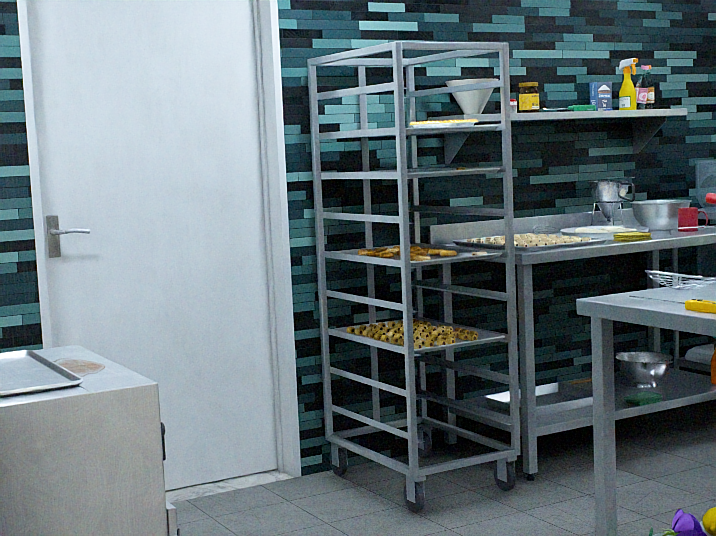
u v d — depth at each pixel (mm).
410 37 4452
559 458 4430
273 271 4328
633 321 2651
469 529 3659
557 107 4697
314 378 4343
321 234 4235
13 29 3686
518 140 4756
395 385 4532
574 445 4609
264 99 4258
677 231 4679
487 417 4087
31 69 3849
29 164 3743
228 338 4289
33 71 3853
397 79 3640
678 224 4668
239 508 3981
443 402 4356
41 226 3777
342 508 3931
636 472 4200
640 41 5061
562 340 4955
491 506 3881
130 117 4035
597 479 2854
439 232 4551
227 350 4290
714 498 3861
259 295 4341
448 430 4362
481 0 4610
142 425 1896
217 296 4254
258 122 4288
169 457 4202
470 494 4024
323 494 4101
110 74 3988
